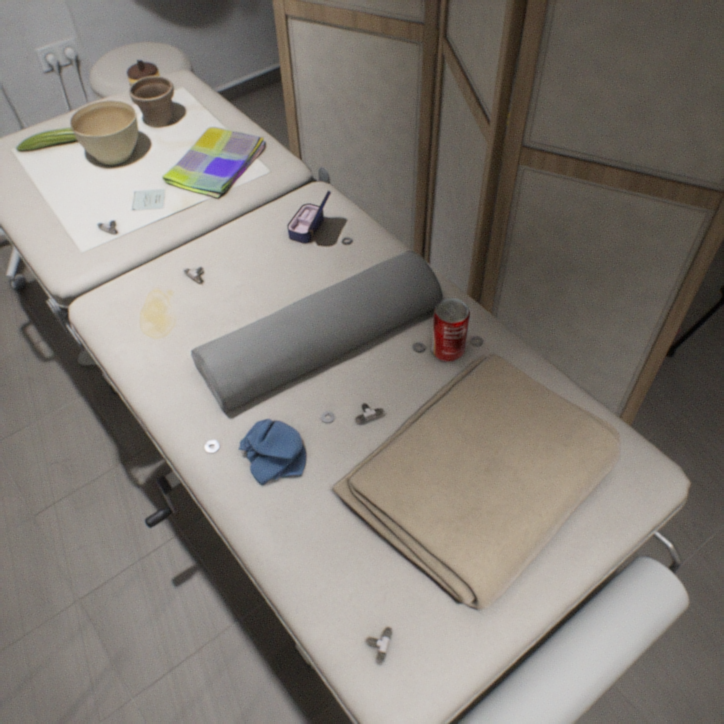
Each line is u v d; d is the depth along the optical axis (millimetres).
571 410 1209
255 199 1730
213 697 1675
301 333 1350
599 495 1210
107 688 1692
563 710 1144
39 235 1651
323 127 2061
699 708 1641
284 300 1509
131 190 1746
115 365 1412
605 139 1318
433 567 1070
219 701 1669
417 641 1065
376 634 1073
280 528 1184
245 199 1724
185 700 1672
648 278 1507
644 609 1231
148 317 1478
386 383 1367
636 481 1225
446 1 1607
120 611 1806
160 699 1674
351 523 1186
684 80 1185
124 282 1549
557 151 1376
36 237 1647
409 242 2256
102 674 1712
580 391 1350
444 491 1118
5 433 2148
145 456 2089
